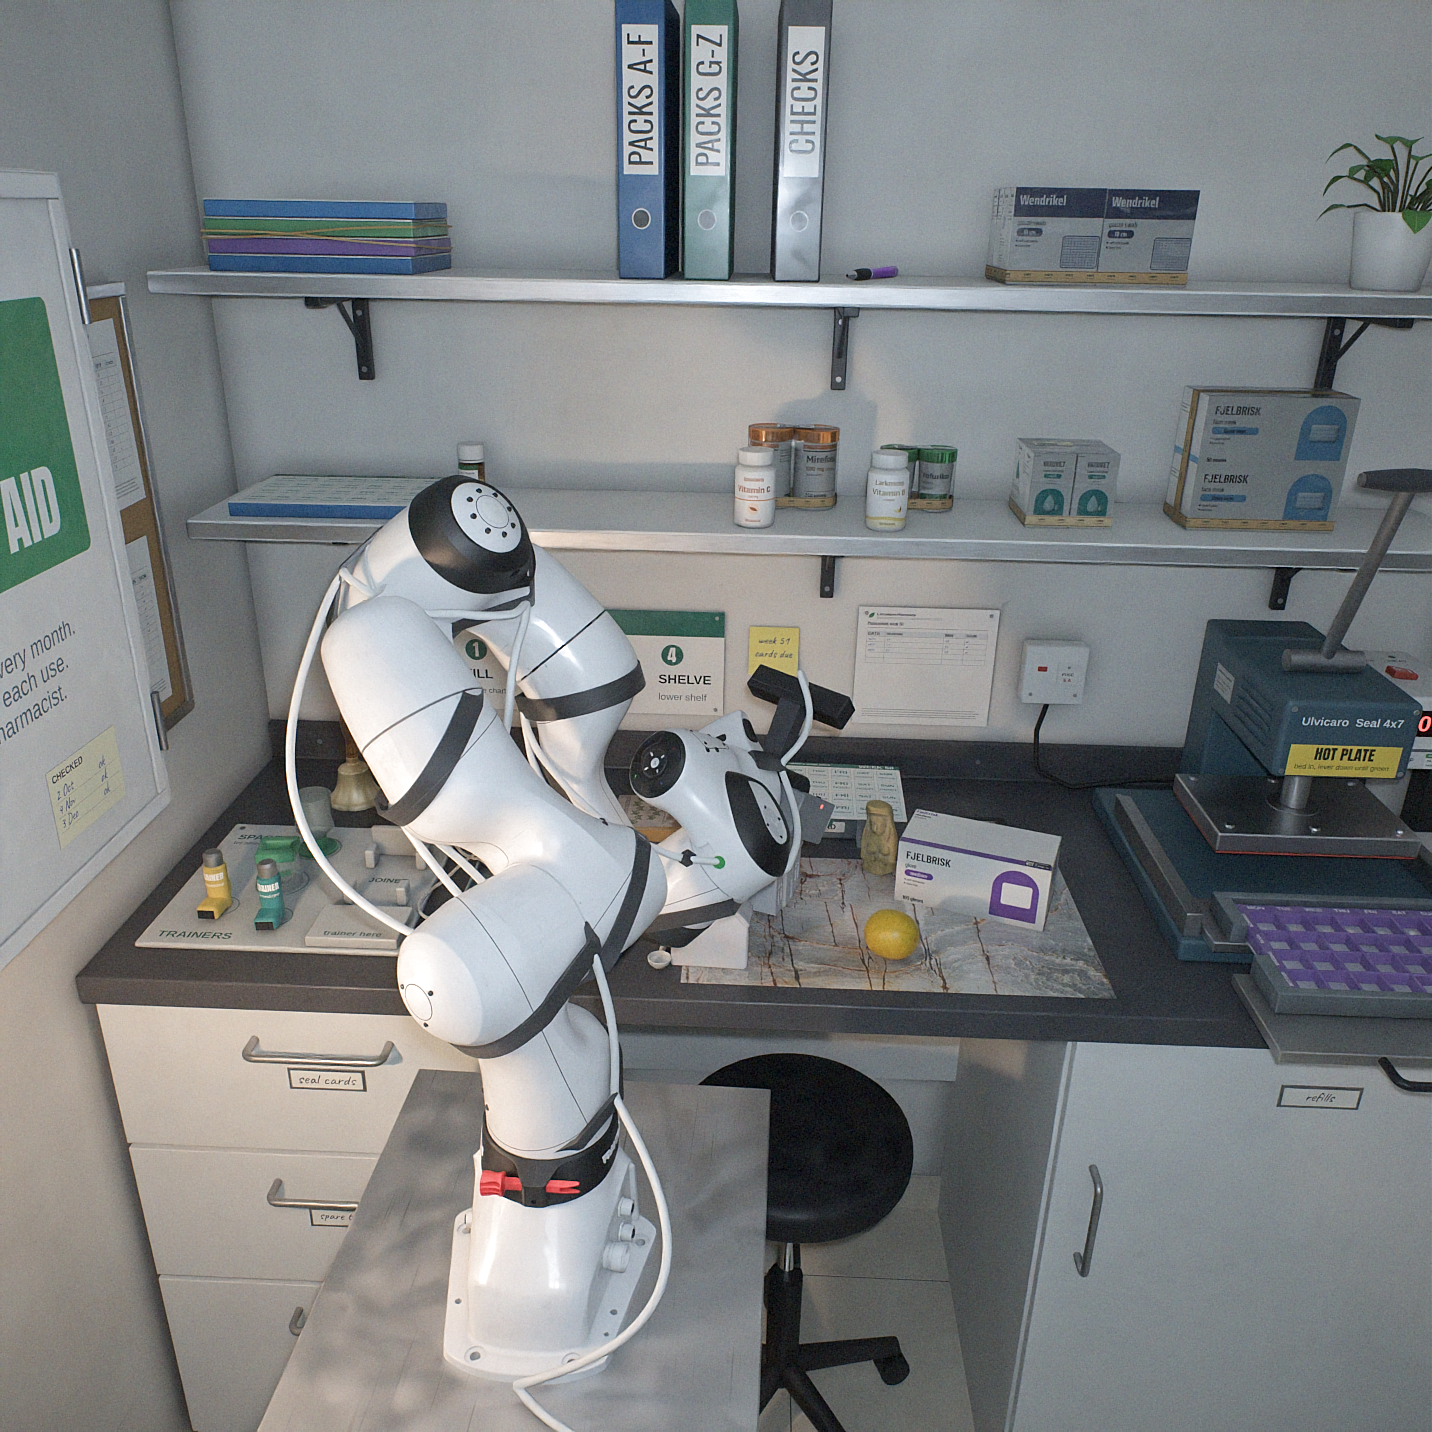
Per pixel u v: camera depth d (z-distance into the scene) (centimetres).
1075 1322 152.6
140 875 150.9
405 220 141.0
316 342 167.1
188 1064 142.1
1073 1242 147.3
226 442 171.5
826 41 131.2
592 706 109.6
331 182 158.9
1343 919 140.8
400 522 99.6
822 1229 150.4
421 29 151.5
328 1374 96.6
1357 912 141.3
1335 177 144.4
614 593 179.7
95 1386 143.9
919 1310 202.9
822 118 134.2
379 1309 102.3
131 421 142.6
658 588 179.1
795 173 136.5
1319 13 146.8
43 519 97.0
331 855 160.8
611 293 140.4
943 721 185.1
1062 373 164.7
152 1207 151.3
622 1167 105.9
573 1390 95.6
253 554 179.6
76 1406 139.9
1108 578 175.7
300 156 157.8
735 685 184.7
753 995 135.1
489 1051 90.9
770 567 177.1
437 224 150.3
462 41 151.8
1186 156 153.6
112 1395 147.9
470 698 95.2
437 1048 139.6
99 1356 144.6
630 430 170.1
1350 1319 150.4
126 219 142.9
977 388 165.9
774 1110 166.8
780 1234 150.7
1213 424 151.0
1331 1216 144.0
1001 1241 168.7
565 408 169.3
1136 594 176.5
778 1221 150.2
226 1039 140.4
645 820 168.5
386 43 152.3
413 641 94.7
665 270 141.8
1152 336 162.3
